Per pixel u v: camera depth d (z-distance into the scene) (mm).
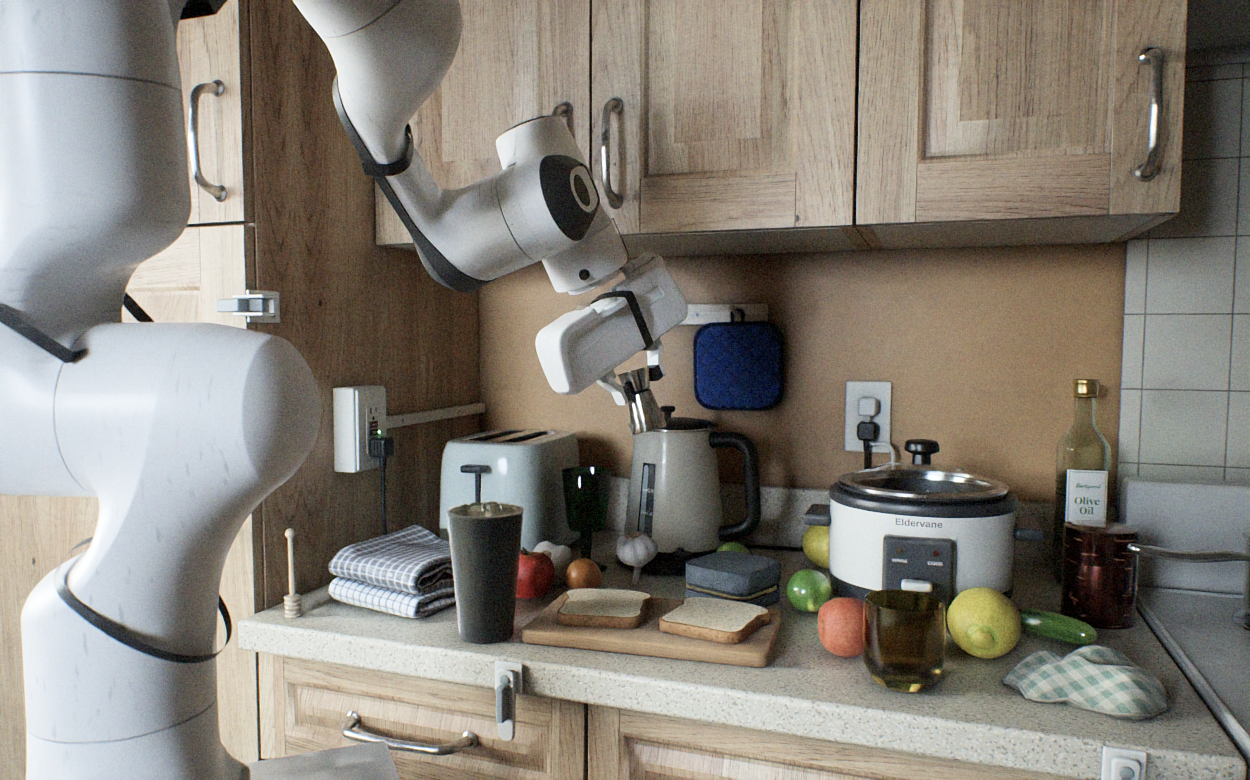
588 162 1219
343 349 1285
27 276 502
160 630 537
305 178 1199
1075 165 1014
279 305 1152
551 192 839
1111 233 1178
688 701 898
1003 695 870
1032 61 1023
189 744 555
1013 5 1026
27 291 506
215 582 572
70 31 479
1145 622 1122
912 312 1398
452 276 889
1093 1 1002
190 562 540
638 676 919
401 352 1425
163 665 540
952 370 1383
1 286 499
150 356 515
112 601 520
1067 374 1328
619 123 1200
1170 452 1280
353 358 1308
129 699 529
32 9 473
